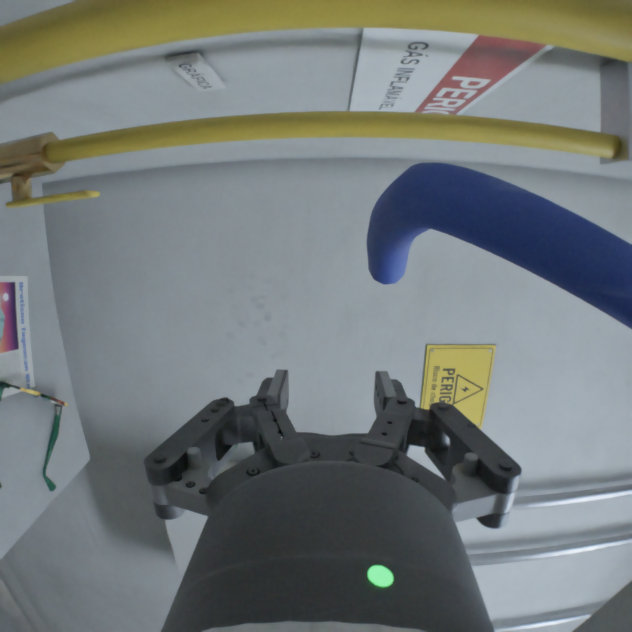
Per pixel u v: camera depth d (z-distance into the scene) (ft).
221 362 2.612
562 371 2.428
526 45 0.548
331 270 2.373
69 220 2.411
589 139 0.568
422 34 0.565
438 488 0.369
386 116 0.599
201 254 2.410
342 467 0.280
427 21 0.218
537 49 0.555
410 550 0.207
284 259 2.378
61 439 1.852
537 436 2.587
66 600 3.778
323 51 0.677
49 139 0.659
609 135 0.565
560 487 2.708
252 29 0.234
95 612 3.773
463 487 0.396
